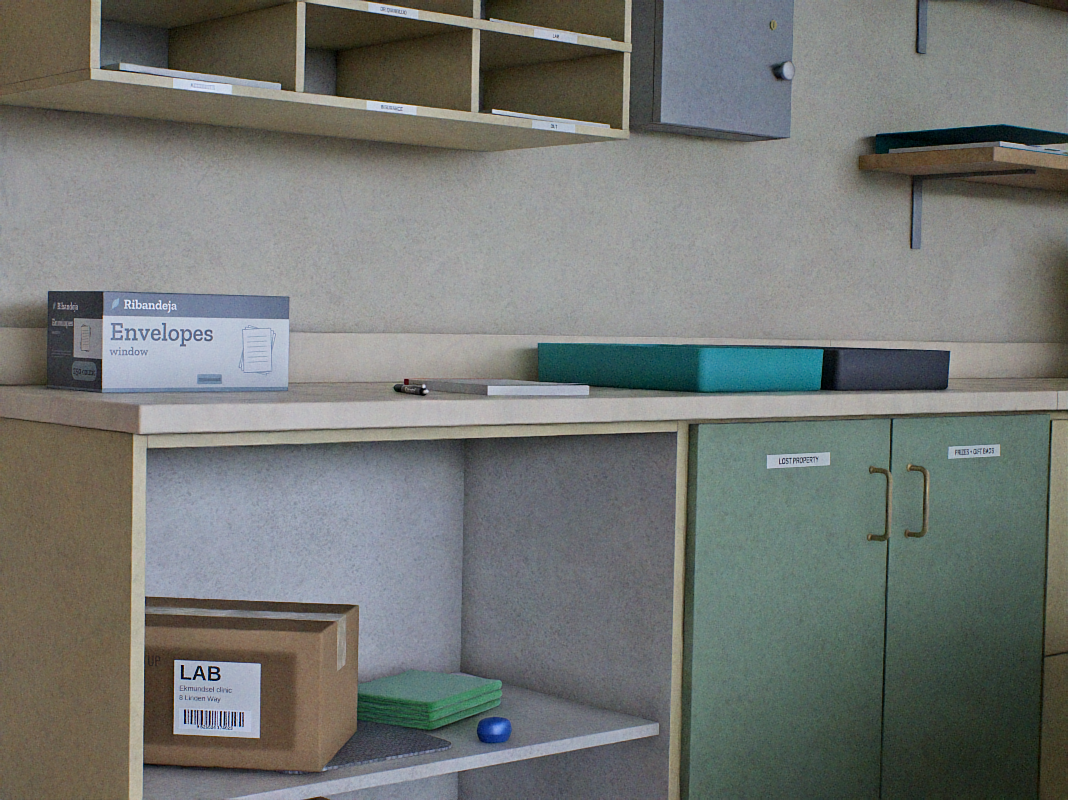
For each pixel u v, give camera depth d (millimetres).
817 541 2533
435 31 2335
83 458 1942
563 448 2540
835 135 3237
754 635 2457
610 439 2468
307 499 2528
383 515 2614
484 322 2735
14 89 2104
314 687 2078
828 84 3218
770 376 2556
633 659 2438
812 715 2543
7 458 2082
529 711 2454
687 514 2386
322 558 2549
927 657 2708
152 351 2107
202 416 1877
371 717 2349
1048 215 3673
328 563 2556
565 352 2660
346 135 2514
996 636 2819
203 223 2416
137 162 2349
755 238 3113
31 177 2255
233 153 2440
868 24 3282
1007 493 2821
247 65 2214
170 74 2033
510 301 2766
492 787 2665
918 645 2692
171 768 2103
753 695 2461
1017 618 2853
